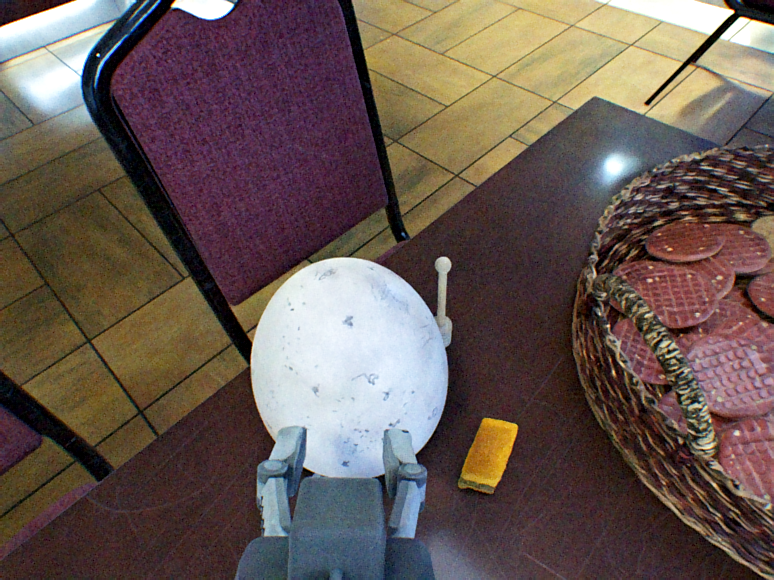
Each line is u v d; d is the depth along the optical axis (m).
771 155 0.495
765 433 0.347
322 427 0.290
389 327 0.283
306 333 0.275
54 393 1.290
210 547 0.360
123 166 0.612
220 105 0.637
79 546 0.365
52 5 2.391
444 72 2.185
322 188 0.797
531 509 0.366
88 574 0.353
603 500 0.367
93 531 0.371
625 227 0.526
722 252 0.473
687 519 0.353
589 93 2.029
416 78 2.165
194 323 1.407
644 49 2.227
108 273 1.541
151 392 1.279
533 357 0.443
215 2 2.762
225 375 1.299
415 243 0.536
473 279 0.502
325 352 0.273
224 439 0.410
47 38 2.512
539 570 0.341
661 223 0.530
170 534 0.367
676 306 0.430
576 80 2.094
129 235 1.642
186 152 0.634
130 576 0.351
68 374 1.324
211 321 1.409
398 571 0.133
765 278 0.456
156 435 1.207
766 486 0.328
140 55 0.567
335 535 0.116
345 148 0.796
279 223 0.769
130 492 0.387
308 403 0.284
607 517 0.360
